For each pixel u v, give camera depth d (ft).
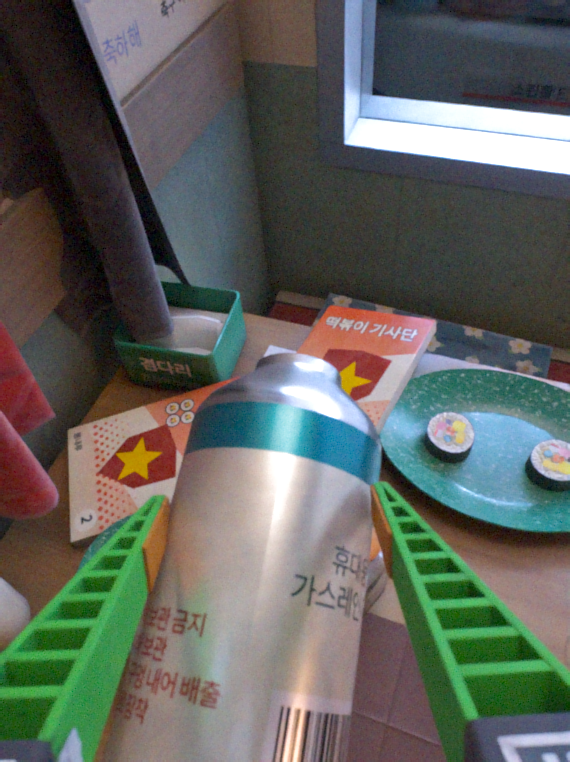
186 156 2.468
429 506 1.759
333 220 3.235
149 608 0.557
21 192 1.657
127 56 1.952
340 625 0.538
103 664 0.389
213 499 0.562
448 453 1.782
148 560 0.509
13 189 1.631
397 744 1.386
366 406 1.836
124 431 1.933
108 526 1.734
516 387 1.916
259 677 0.486
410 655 1.505
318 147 2.921
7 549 1.780
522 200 2.745
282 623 0.507
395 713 1.427
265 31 2.572
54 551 1.764
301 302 3.710
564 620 1.530
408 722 1.412
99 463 1.875
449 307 3.414
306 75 2.659
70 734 0.324
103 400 2.109
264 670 0.489
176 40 2.196
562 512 1.663
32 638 0.393
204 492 0.572
